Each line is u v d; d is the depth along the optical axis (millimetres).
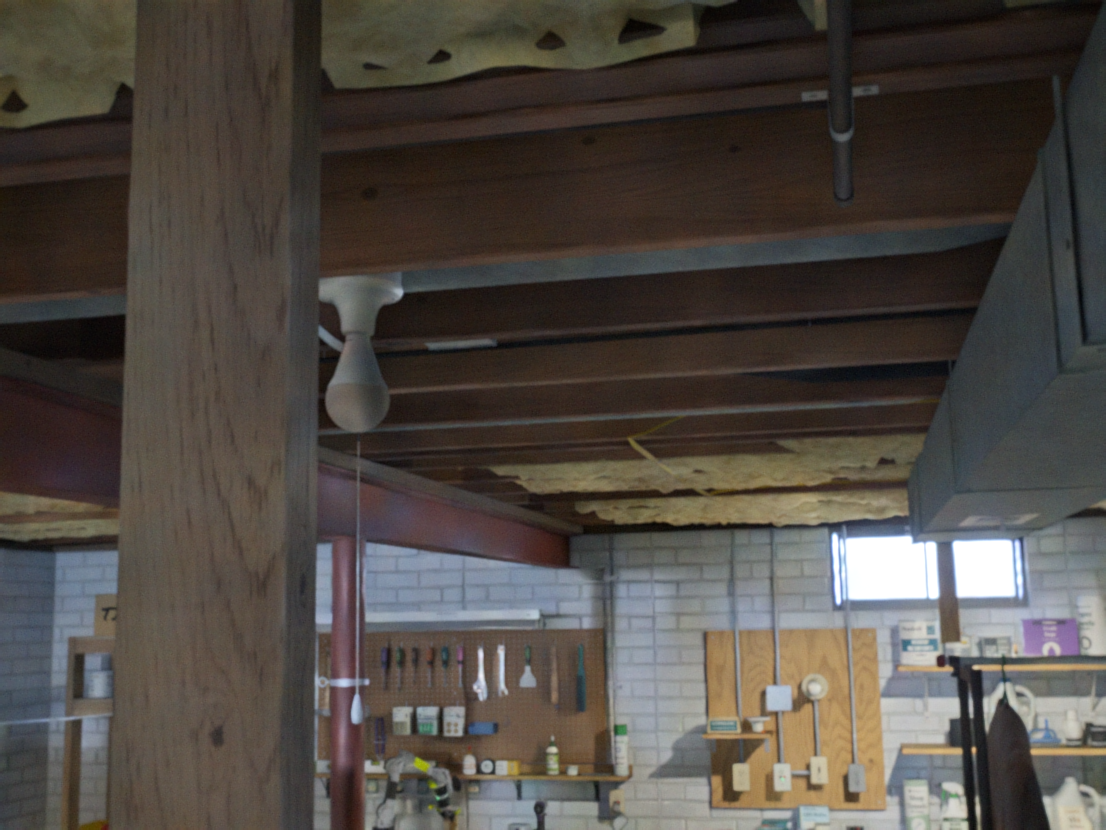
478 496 4408
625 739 5798
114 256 1630
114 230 1635
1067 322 1087
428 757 6075
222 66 653
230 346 629
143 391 636
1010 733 3029
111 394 2229
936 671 5653
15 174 1210
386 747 6128
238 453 619
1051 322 1145
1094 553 5586
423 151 1556
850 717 5684
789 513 5245
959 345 2174
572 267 1663
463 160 1542
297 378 630
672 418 3091
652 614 5971
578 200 1502
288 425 617
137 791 605
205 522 618
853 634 5734
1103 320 940
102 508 4713
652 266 1650
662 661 5924
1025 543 5656
